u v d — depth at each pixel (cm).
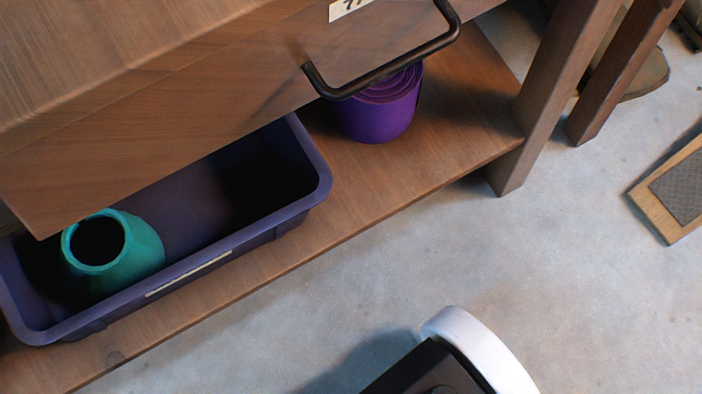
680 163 145.8
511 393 117.8
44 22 55.8
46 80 54.5
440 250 144.0
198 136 69.0
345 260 143.0
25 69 54.7
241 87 66.1
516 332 139.9
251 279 119.0
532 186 148.0
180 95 62.5
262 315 139.7
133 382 135.8
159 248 118.0
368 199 123.1
